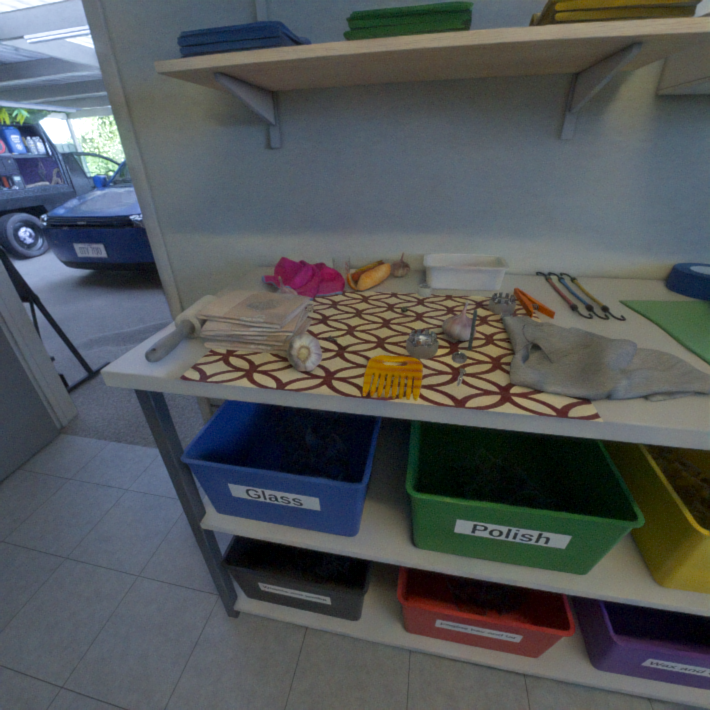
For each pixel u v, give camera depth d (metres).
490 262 0.915
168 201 1.058
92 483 1.499
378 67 0.651
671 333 0.628
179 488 0.757
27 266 4.843
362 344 0.627
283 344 0.595
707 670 0.744
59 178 5.710
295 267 0.922
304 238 1.032
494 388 0.501
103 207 3.598
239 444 0.944
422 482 0.896
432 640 0.924
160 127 0.957
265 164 0.952
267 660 0.950
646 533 0.698
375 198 0.940
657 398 0.462
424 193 0.910
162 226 1.102
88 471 1.558
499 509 0.604
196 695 0.887
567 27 0.494
